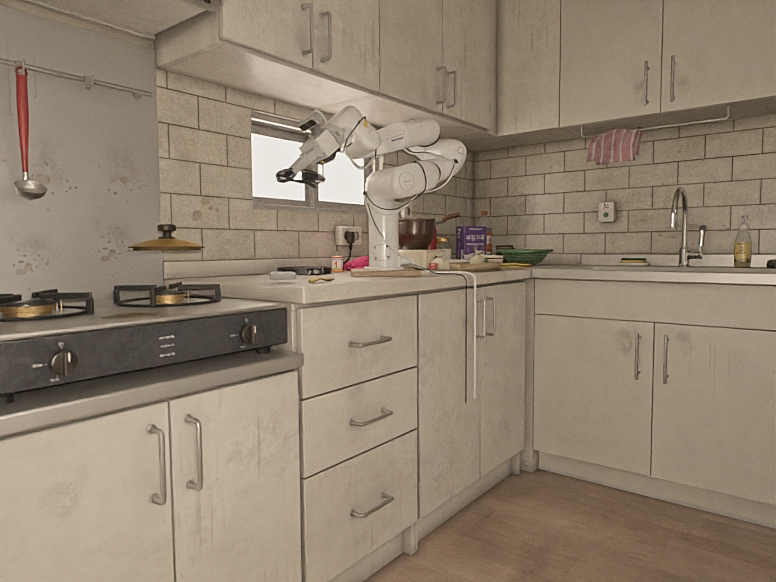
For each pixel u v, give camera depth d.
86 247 1.431
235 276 1.728
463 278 1.785
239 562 1.147
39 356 0.857
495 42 2.512
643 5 2.140
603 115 2.255
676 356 1.918
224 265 1.751
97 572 0.919
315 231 2.075
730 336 1.815
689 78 2.057
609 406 2.070
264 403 1.184
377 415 1.492
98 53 1.437
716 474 1.863
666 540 1.753
